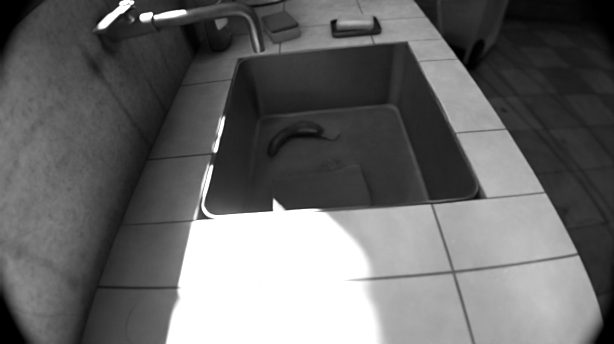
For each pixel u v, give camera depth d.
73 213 0.292
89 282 0.303
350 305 0.276
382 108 0.707
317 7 0.743
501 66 1.850
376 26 0.634
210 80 0.561
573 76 1.732
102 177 0.343
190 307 0.288
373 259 0.303
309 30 0.657
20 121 0.232
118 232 0.355
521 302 0.257
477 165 0.367
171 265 0.320
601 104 1.540
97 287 0.309
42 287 0.239
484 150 0.382
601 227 1.065
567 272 0.267
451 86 0.476
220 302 0.289
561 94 1.622
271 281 0.299
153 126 0.468
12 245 0.213
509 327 0.245
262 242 0.328
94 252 0.317
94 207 0.325
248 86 0.645
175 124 0.483
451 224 0.319
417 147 0.575
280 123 0.709
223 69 0.583
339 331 0.262
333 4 0.747
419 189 0.547
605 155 1.297
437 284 0.279
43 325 0.230
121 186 0.379
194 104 0.515
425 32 0.605
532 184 0.339
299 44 0.618
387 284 0.285
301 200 0.533
